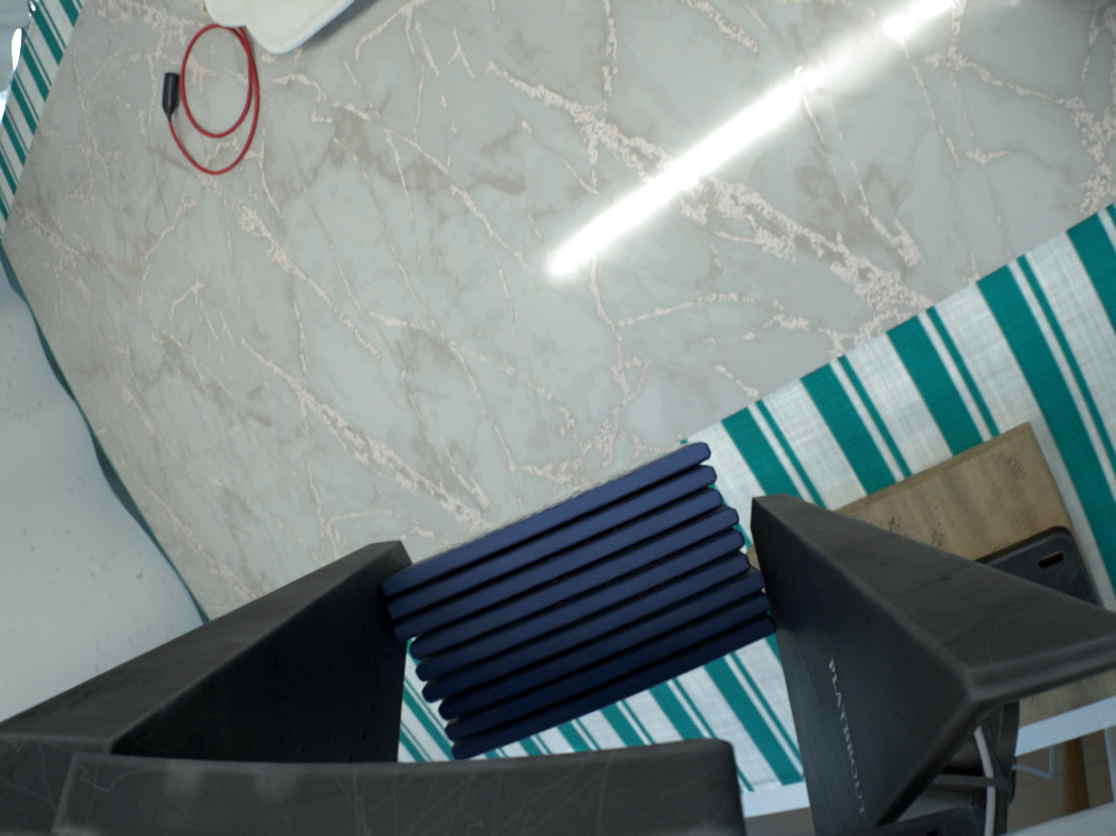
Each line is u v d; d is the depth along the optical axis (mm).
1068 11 268
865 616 75
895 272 361
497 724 130
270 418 642
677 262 417
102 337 748
